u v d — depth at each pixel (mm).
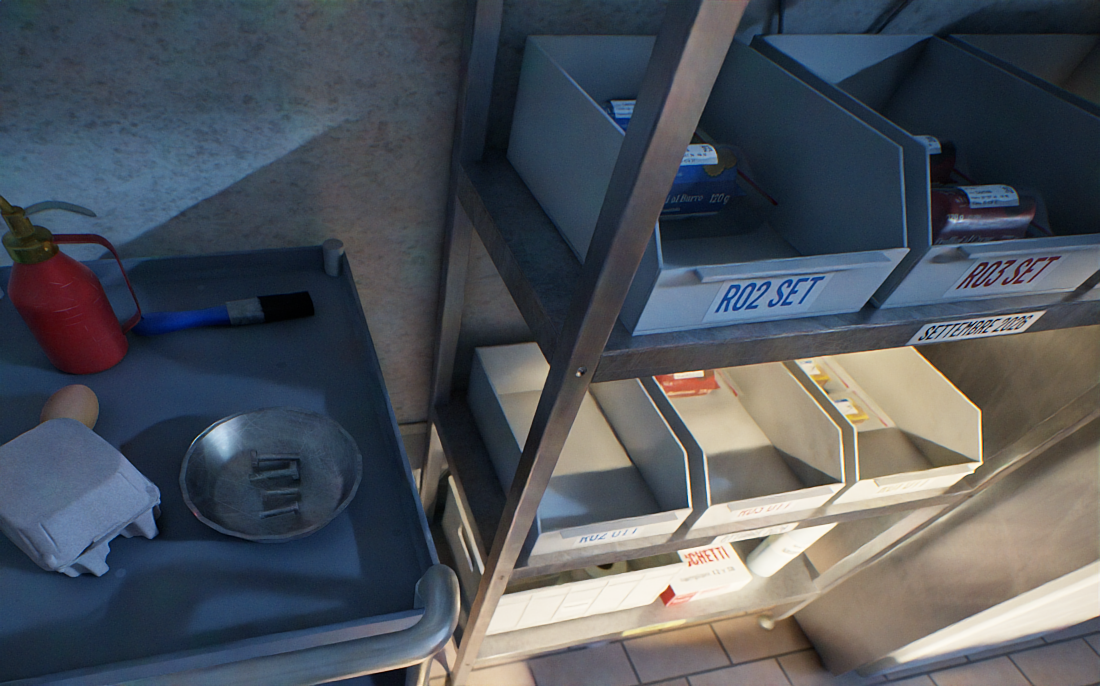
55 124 520
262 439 479
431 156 615
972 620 1006
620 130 416
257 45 504
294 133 568
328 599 407
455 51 540
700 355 462
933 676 1308
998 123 554
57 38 472
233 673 281
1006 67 560
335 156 594
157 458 469
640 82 572
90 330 486
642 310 428
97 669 347
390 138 591
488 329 836
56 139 529
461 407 902
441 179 638
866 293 468
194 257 593
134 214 599
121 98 514
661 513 736
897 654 1153
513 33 538
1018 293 510
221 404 507
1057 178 519
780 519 814
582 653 1288
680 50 272
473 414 890
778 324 468
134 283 597
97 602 395
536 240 518
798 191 515
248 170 587
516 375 890
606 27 550
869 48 592
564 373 447
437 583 318
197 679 278
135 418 492
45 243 436
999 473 833
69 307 462
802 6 572
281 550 427
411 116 578
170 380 520
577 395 471
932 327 498
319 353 553
